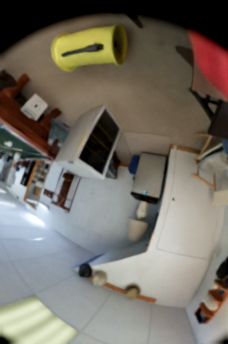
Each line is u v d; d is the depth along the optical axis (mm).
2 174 6474
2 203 2418
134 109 1016
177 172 1283
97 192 2662
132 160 2054
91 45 169
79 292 926
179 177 1261
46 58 317
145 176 1718
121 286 1132
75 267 1426
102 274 1201
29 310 350
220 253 744
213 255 839
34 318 298
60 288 864
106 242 2298
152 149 1699
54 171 3421
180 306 773
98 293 1015
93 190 2711
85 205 2682
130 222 1824
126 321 595
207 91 102
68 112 1256
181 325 431
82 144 938
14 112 591
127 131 1461
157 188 1613
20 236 1507
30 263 1016
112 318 622
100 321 552
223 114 191
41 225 2662
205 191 1103
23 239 1478
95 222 2492
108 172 2162
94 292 1015
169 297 888
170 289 927
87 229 2512
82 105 1097
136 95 809
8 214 2029
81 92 873
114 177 2441
